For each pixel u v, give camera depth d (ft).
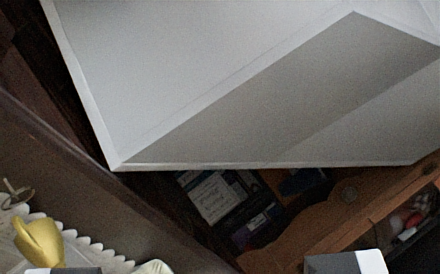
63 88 4.720
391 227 7.657
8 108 2.400
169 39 3.283
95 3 3.463
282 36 3.049
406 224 7.861
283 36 3.047
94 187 3.115
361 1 3.092
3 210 2.770
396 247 7.510
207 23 3.202
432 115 5.235
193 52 3.229
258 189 7.589
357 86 3.849
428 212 8.295
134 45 3.363
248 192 8.125
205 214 7.568
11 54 3.522
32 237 2.874
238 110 3.407
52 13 3.575
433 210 8.392
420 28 3.704
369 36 3.258
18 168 2.660
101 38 3.444
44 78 3.819
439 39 3.932
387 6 3.397
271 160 4.454
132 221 3.611
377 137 5.110
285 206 7.932
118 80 3.397
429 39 3.721
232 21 3.150
